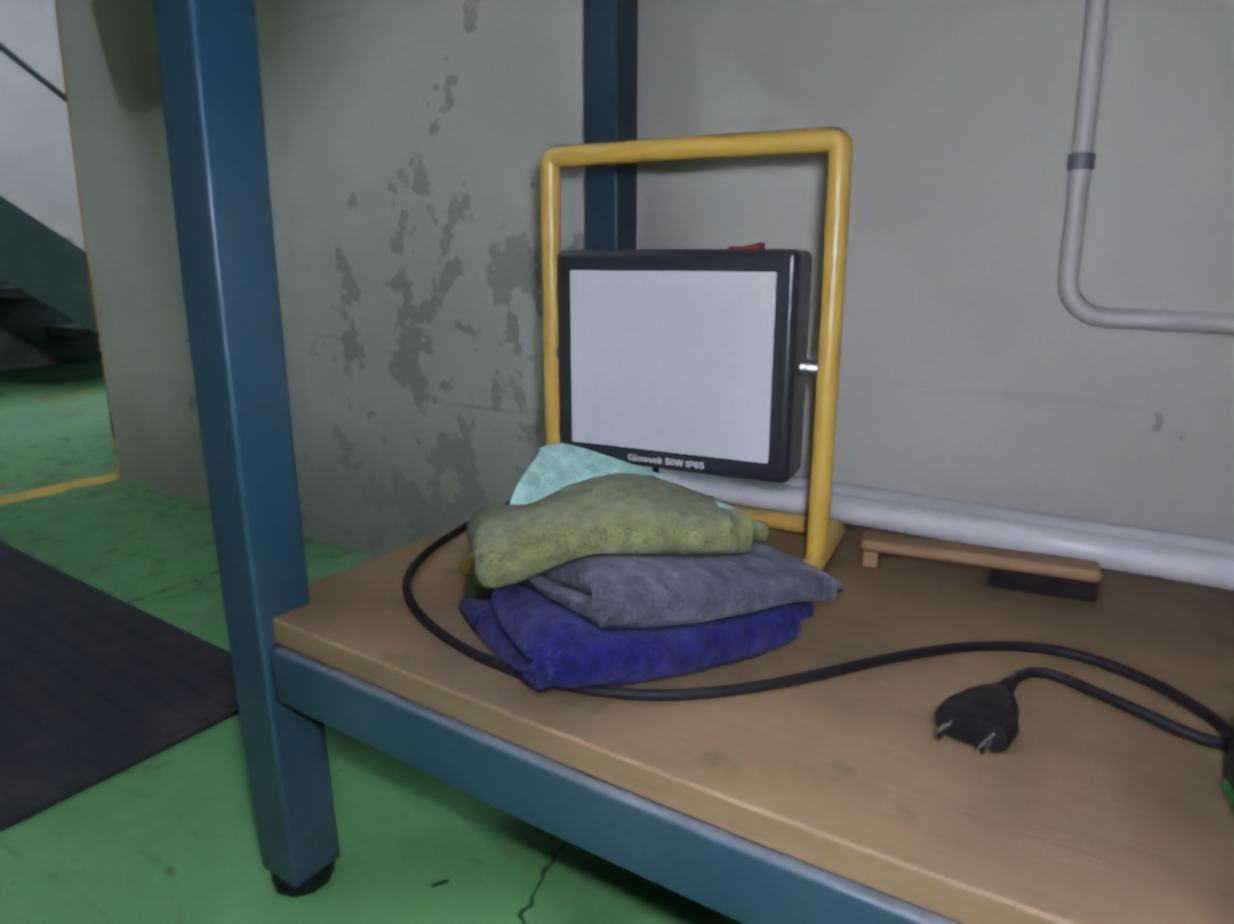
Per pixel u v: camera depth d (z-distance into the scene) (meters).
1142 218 0.587
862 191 0.695
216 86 0.413
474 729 0.403
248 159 0.434
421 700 0.422
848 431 0.747
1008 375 0.661
